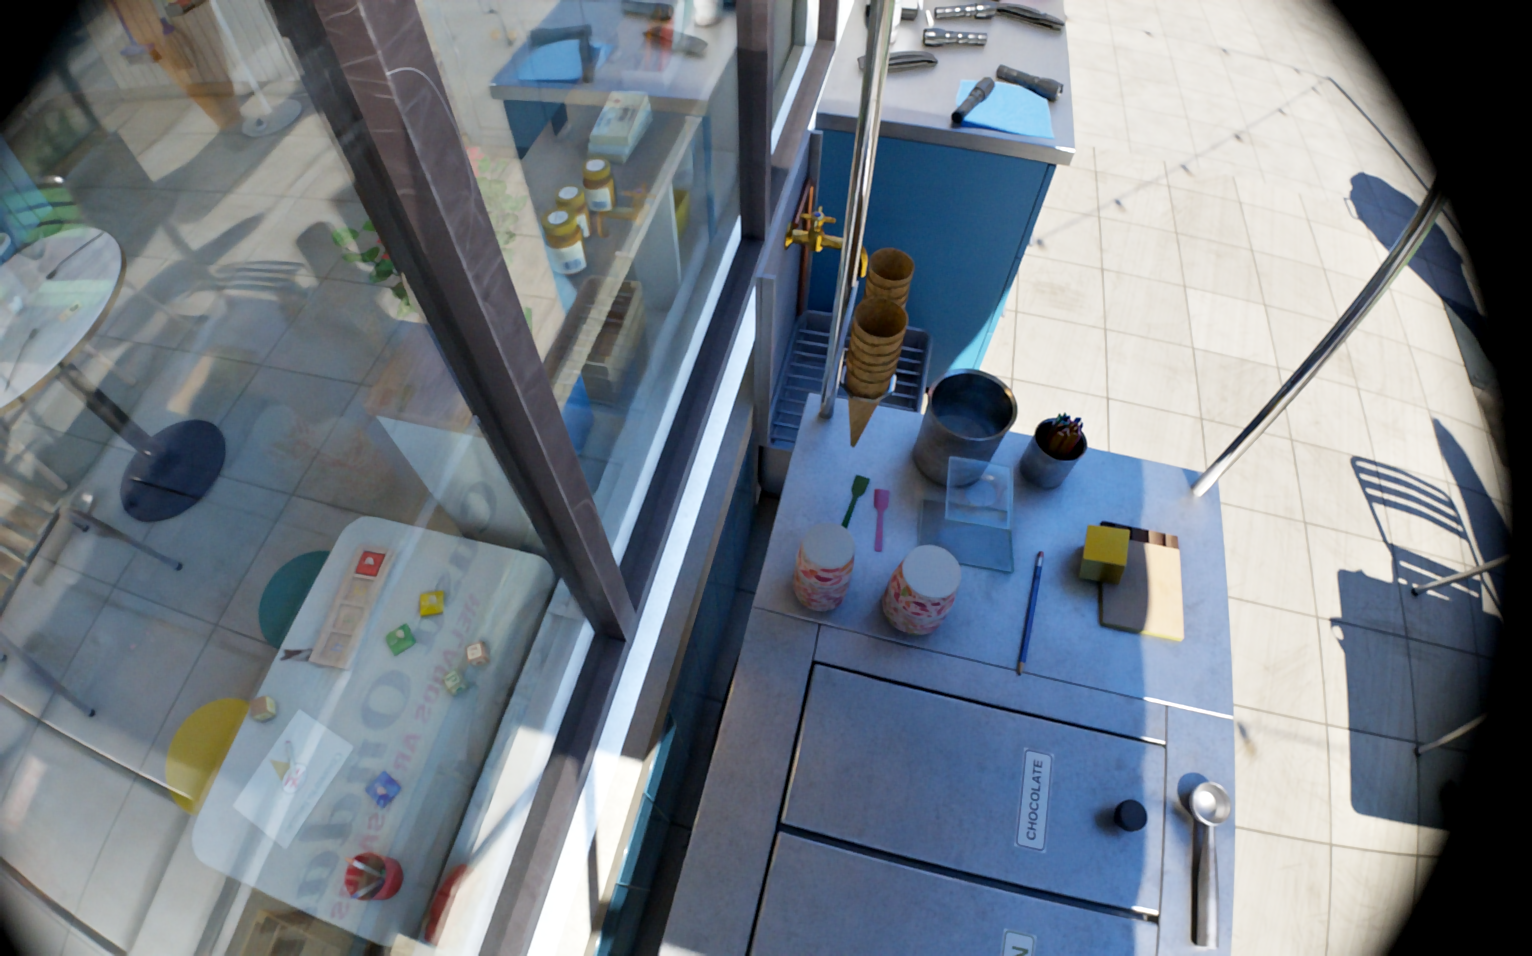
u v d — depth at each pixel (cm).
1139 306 233.7
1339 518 189.5
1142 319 230.7
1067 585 88.7
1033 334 229.6
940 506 95.4
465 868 105.7
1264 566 184.2
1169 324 229.1
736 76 124.7
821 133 142.3
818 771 78.9
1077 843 73.1
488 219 53.2
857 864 73.9
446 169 46.7
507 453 71.6
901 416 103.2
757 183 157.5
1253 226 252.8
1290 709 164.5
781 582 91.3
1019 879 71.9
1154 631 84.0
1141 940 67.7
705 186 121.0
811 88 203.8
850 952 69.7
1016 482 96.5
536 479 78.6
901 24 164.8
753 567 193.9
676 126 99.6
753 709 83.5
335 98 40.2
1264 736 162.0
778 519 95.9
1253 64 316.6
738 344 161.1
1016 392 218.1
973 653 85.2
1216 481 90.6
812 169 149.9
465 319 57.2
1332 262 242.1
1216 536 90.6
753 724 82.6
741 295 161.9
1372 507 190.5
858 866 73.8
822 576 81.0
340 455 221.9
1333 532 187.6
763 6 123.6
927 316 185.8
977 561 91.1
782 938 70.8
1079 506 94.1
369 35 36.8
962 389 94.4
